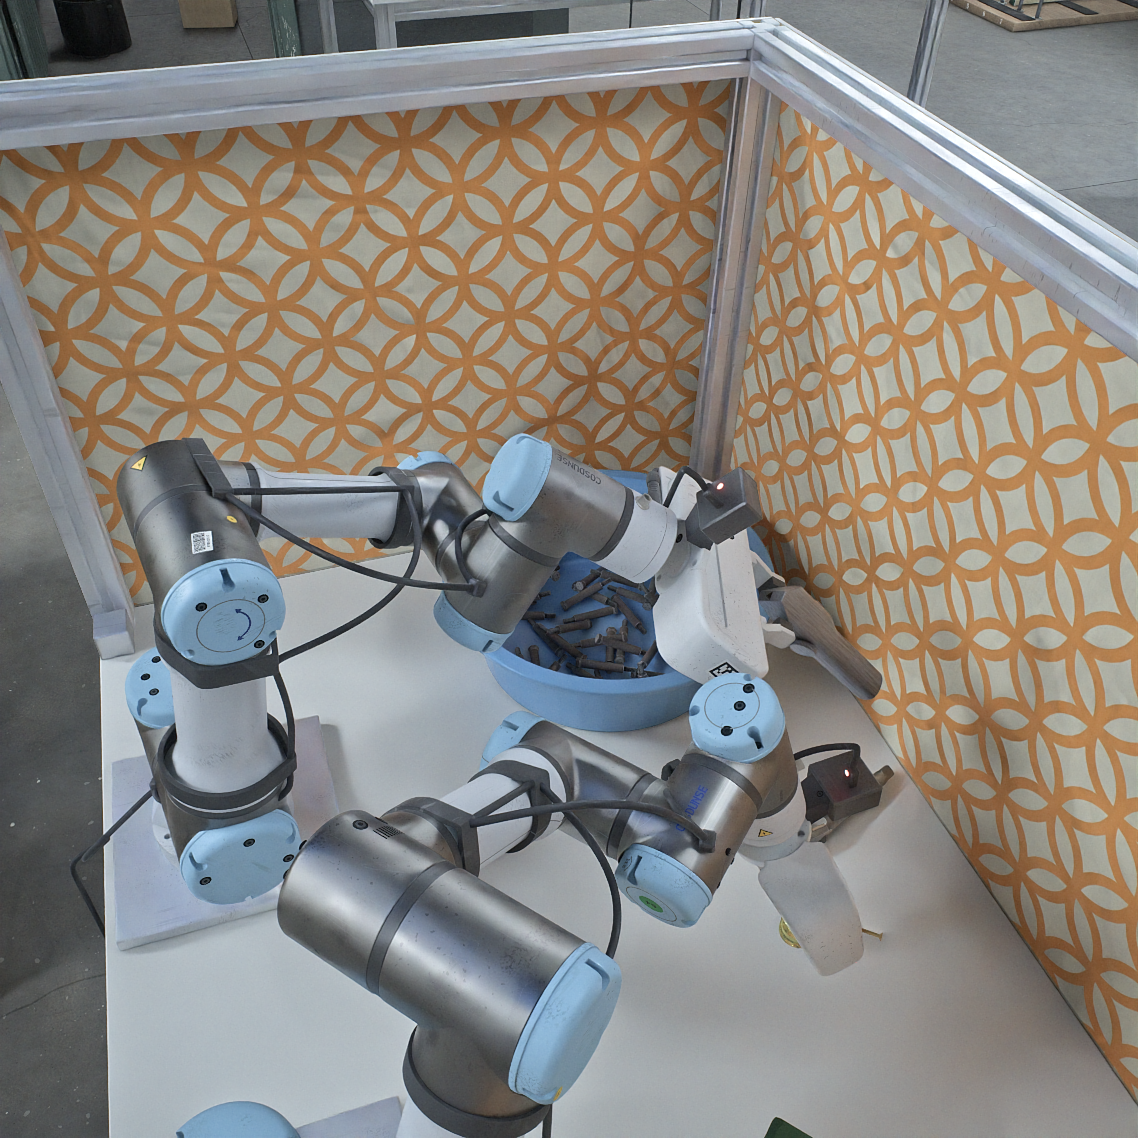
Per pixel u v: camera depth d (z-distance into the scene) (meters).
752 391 1.287
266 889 0.861
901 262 0.953
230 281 1.070
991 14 5.792
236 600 0.680
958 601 0.973
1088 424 0.777
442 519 0.853
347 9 4.454
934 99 4.904
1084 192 4.159
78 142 0.912
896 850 1.052
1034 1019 0.929
